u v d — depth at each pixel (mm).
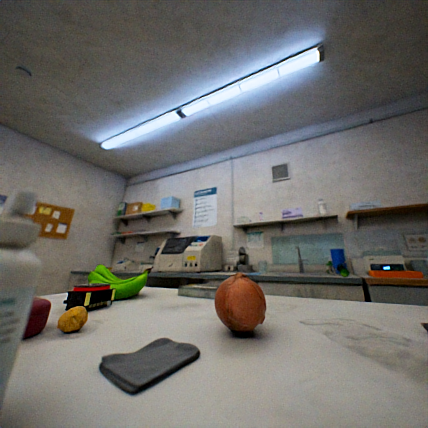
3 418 117
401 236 1725
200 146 2889
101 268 604
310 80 1852
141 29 1446
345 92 1983
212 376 161
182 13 1354
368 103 2120
